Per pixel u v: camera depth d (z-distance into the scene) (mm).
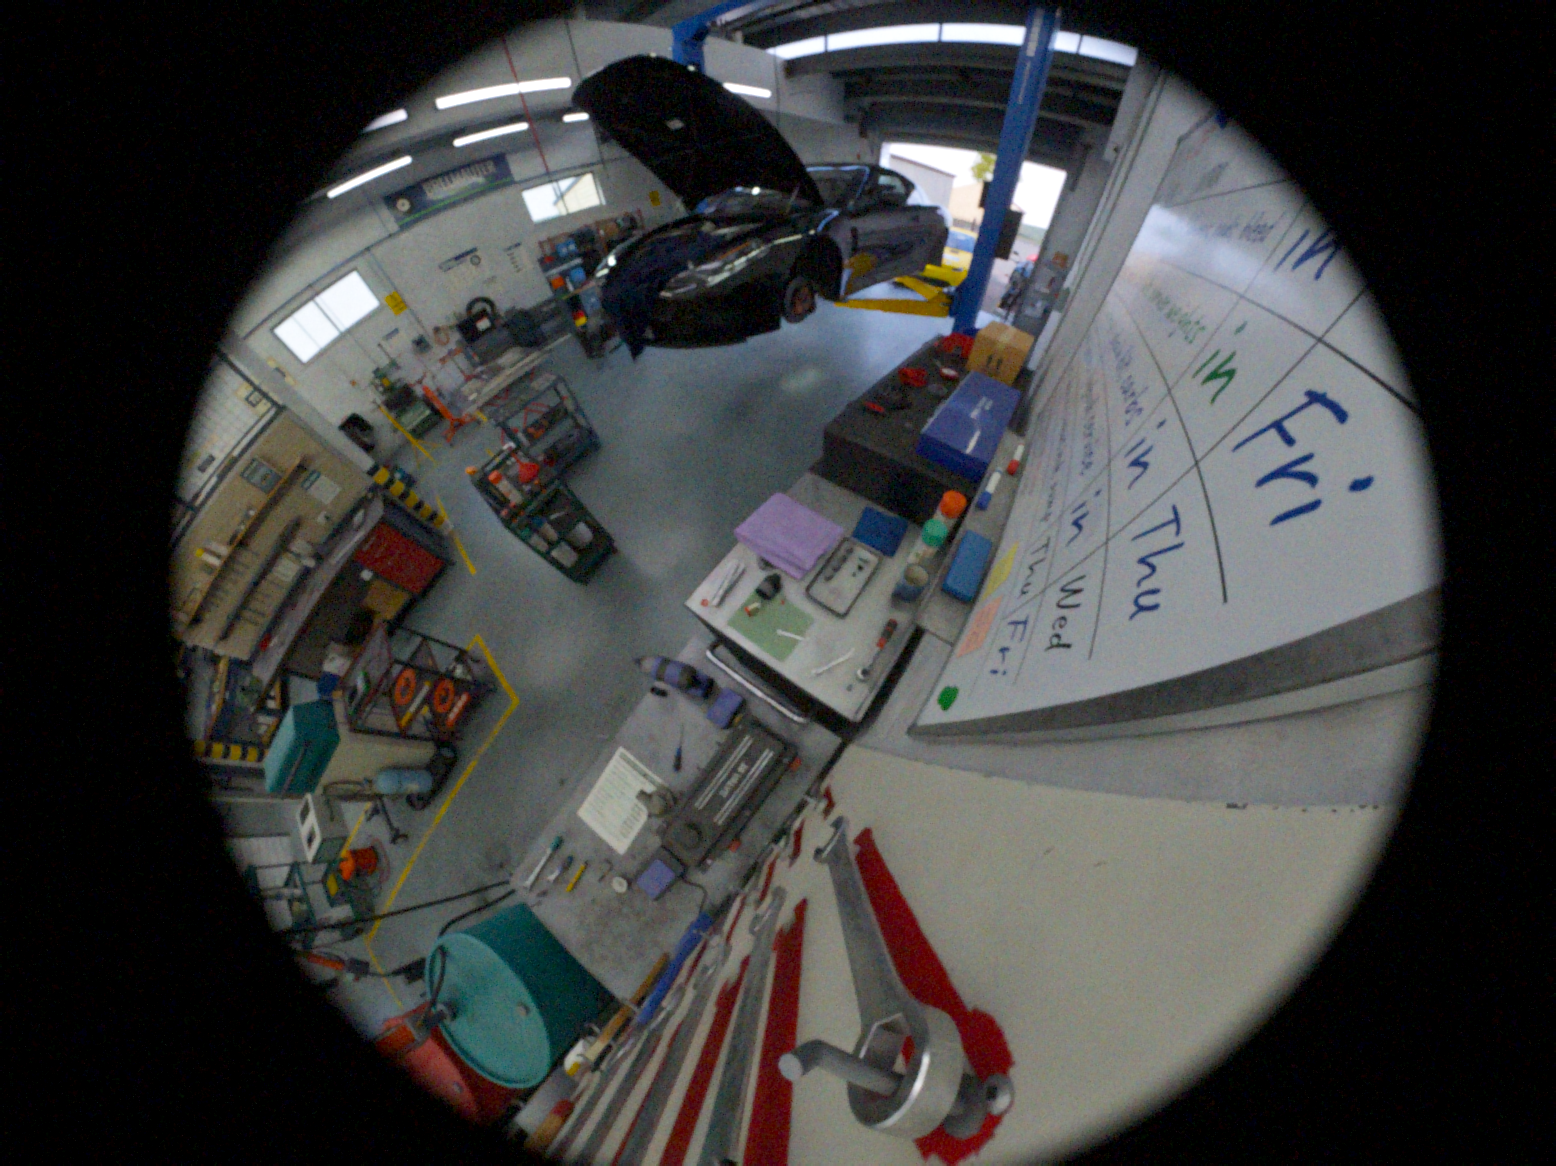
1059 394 537
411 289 2433
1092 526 199
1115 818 59
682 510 2465
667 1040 166
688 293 1391
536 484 1420
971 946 68
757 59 1315
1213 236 83
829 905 184
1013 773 160
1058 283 3470
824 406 3061
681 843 616
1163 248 166
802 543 1019
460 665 1655
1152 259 194
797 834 505
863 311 4475
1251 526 62
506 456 1675
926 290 2508
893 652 875
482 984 382
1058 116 1447
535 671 1876
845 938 99
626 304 1543
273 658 901
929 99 1968
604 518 2461
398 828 1159
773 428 2900
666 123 840
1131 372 206
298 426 868
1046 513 326
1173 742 73
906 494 988
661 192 4658
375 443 3243
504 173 2256
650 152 1096
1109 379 263
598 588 2165
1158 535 117
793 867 357
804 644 889
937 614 463
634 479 2653
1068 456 327
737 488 2552
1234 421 76
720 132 921
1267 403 57
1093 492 219
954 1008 51
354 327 1987
